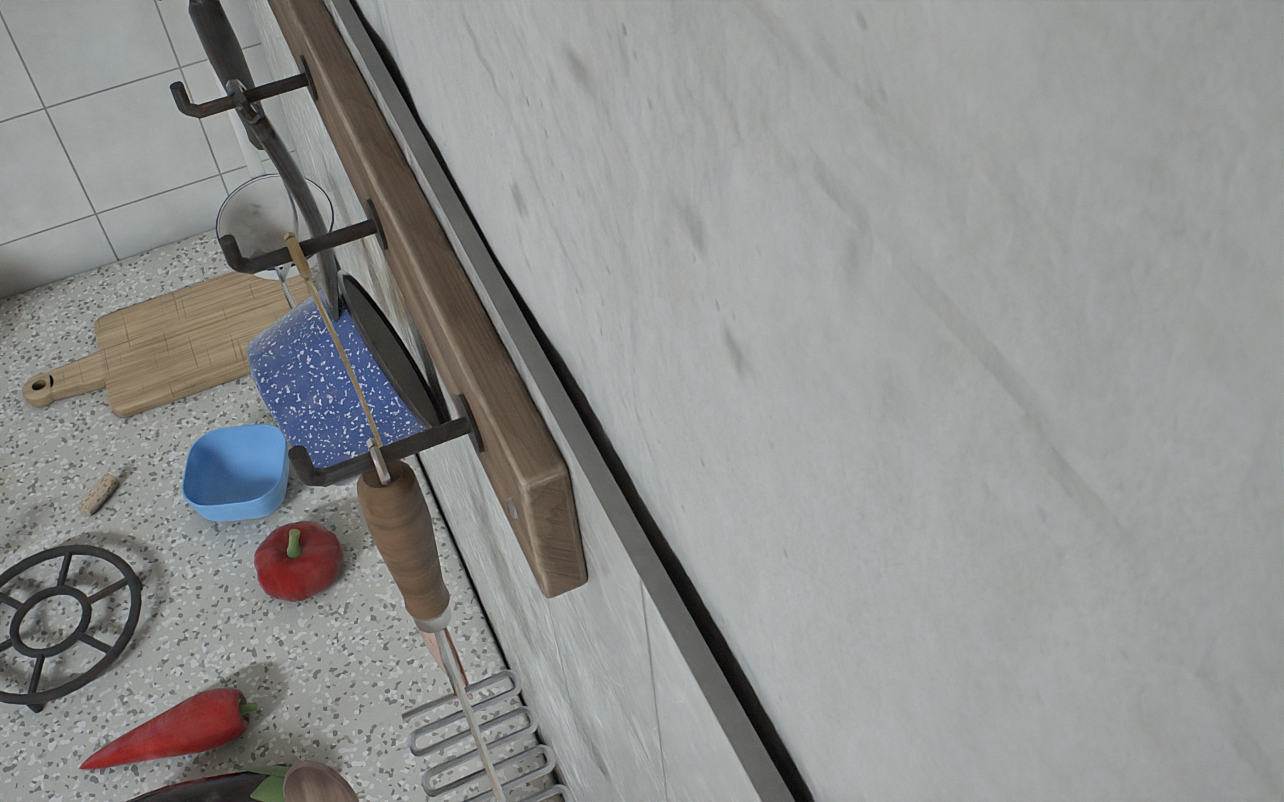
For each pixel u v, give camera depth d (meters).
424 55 0.468
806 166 0.191
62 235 1.462
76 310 1.456
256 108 0.643
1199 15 0.106
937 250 0.165
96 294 1.473
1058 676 0.170
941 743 0.217
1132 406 0.136
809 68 0.179
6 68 1.305
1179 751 0.150
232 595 1.177
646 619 0.385
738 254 0.228
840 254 0.189
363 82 0.577
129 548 1.220
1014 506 0.166
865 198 0.177
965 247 0.158
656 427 0.333
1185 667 0.143
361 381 0.738
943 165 0.155
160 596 1.180
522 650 0.905
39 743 1.082
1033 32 0.128
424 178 0.506
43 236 1.452
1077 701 0.168
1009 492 0.166
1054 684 0.172
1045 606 0.167
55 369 1.370
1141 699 0.154
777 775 0.326
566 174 0.336
